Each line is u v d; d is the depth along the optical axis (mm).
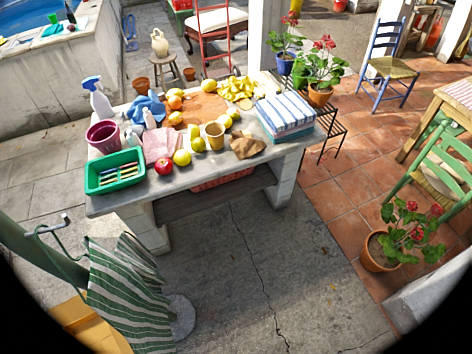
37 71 1948
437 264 1323
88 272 514
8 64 1792
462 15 2744
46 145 2160
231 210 1682
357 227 1560
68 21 2146
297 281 1336
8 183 1827
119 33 3690
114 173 953
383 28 2404
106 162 960
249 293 1297
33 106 2127
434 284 822
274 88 1335
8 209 1641
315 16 4498
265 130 1133
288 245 1495
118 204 872
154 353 660
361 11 4672
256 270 1390
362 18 4465
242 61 3237
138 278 658
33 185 1826
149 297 761
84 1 2641
